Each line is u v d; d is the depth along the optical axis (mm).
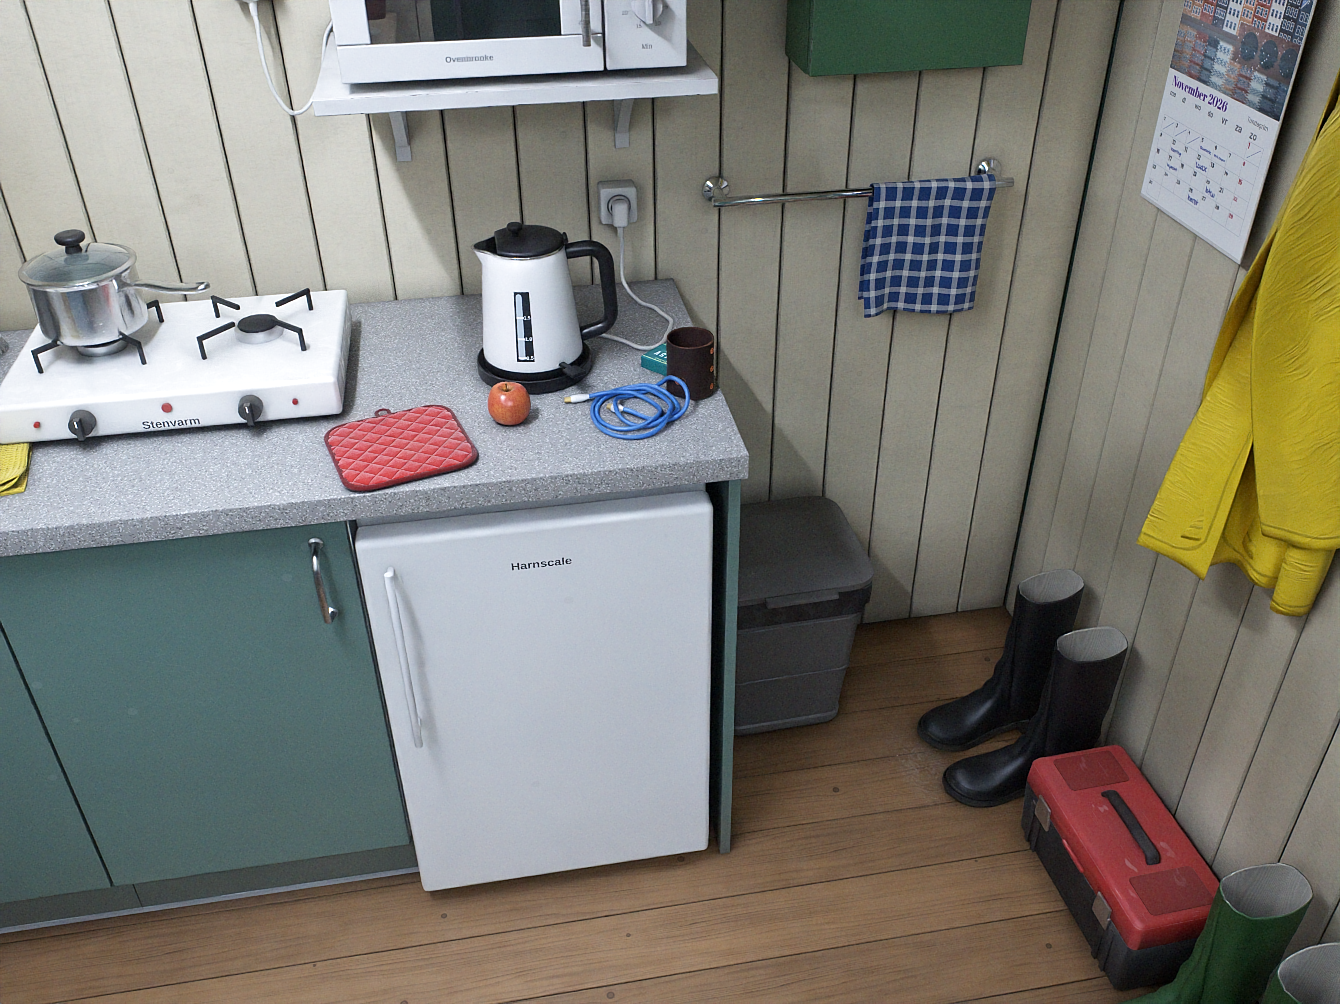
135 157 1892
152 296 2022
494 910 2112
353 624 1761
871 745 2438
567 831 2068
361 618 1758
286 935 2072
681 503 1737
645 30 1567
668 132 2024
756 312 2248
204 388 1687
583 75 1620
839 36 1835
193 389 1684
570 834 2074
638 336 1980
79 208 1921
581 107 1975
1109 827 2035
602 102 1977
